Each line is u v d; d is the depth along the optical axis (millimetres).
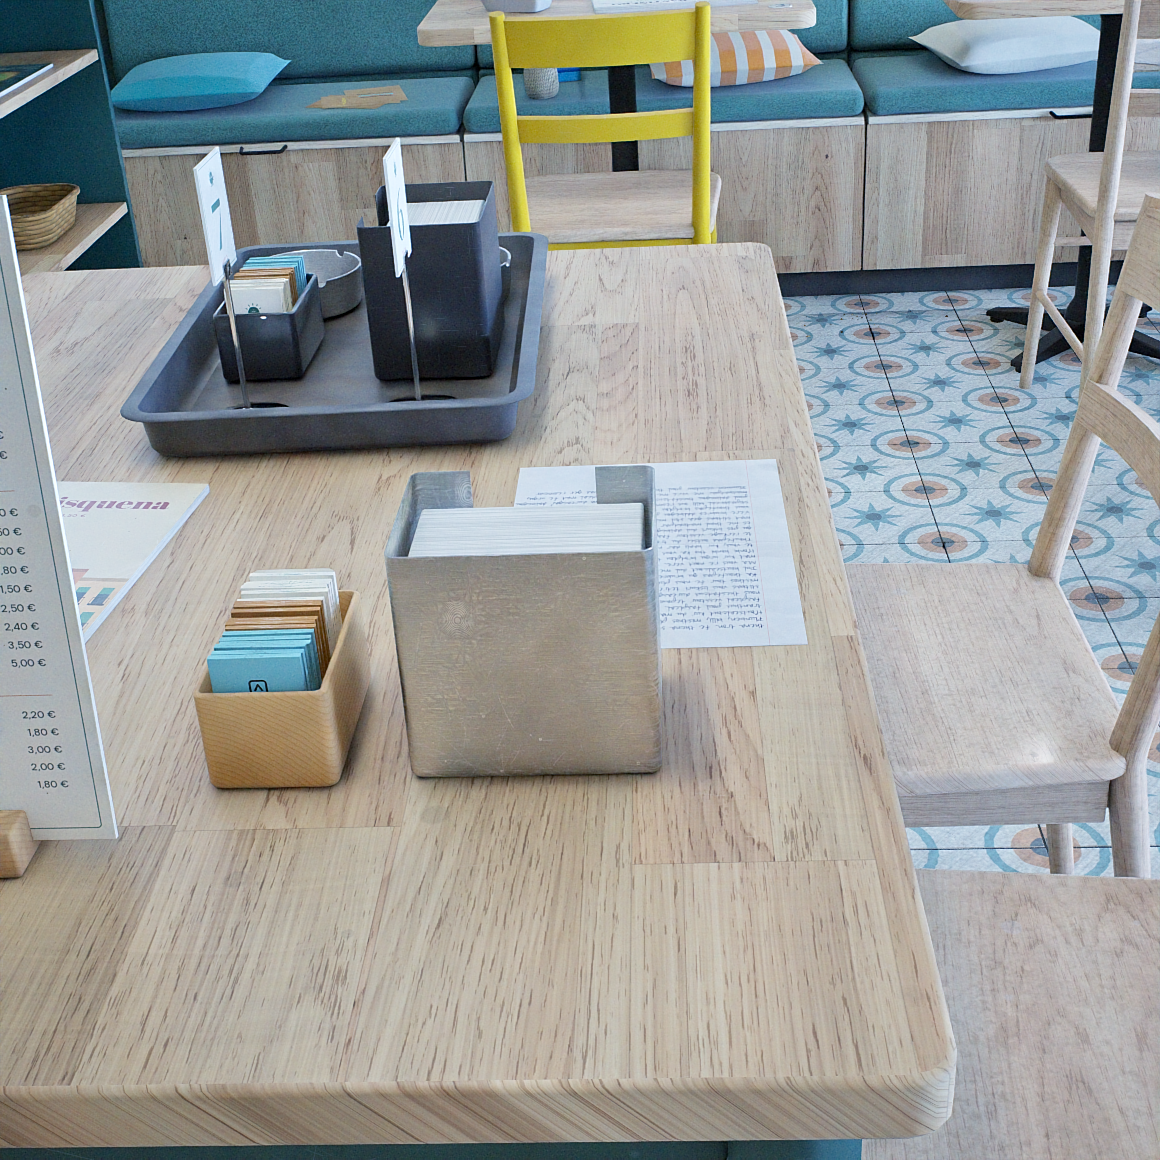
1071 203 2833
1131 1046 998
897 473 2841
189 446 1153
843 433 3010
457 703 768
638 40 2443
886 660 1416
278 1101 618
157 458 1168
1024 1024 1020
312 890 720
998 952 1080
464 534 780
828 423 3056
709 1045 623
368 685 866
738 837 738
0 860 734
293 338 1268
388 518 1057
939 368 3276
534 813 762
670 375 1259
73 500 1095
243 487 1114
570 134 2548
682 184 2890
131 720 855
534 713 769
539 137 2562
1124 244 2637
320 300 1354
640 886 711
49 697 725
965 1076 984
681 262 1517
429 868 730
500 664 757
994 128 3481
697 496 1061
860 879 707
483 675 760
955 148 3506
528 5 2870
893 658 1419
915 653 1424
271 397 1259
